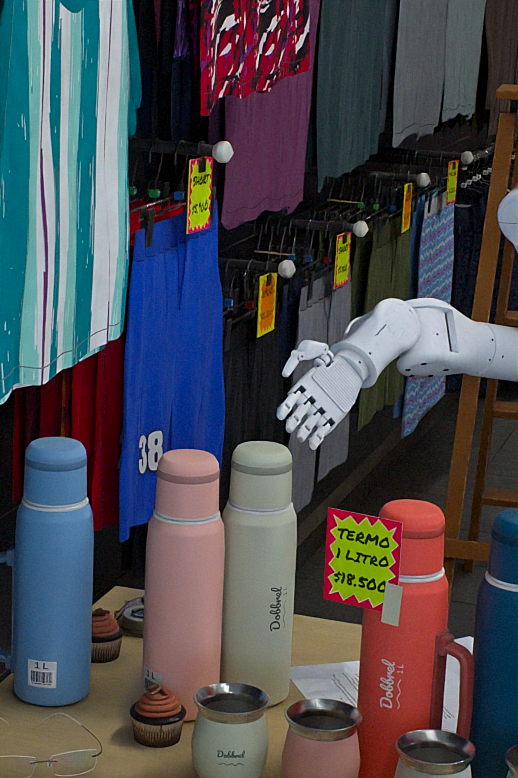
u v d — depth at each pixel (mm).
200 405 3004
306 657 2406
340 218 4391
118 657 2379
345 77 3687
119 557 3683
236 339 3326
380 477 5833
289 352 3799
